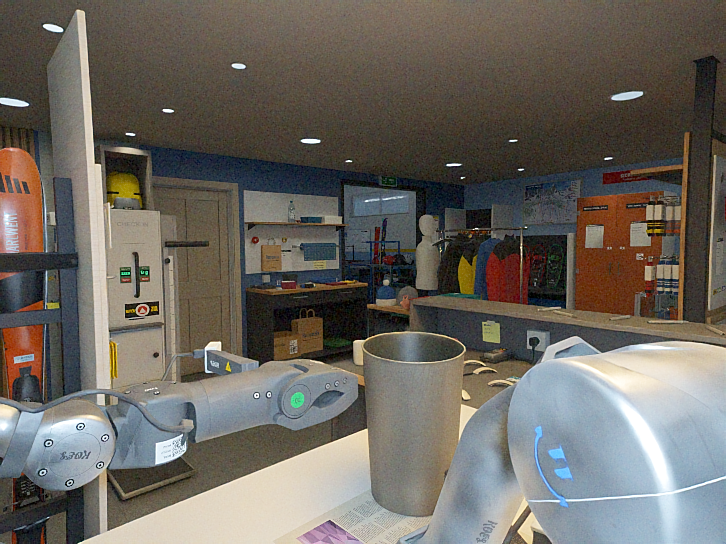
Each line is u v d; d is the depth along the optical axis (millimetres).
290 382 544
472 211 7718
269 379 541
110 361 1304
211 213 5050
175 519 853
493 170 6240
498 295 4178
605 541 136
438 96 3034
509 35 2164
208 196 5008
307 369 586
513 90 2943
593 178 6259
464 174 6573
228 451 3124
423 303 2270
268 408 533
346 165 5688
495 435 225
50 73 1521
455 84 2810
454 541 256
